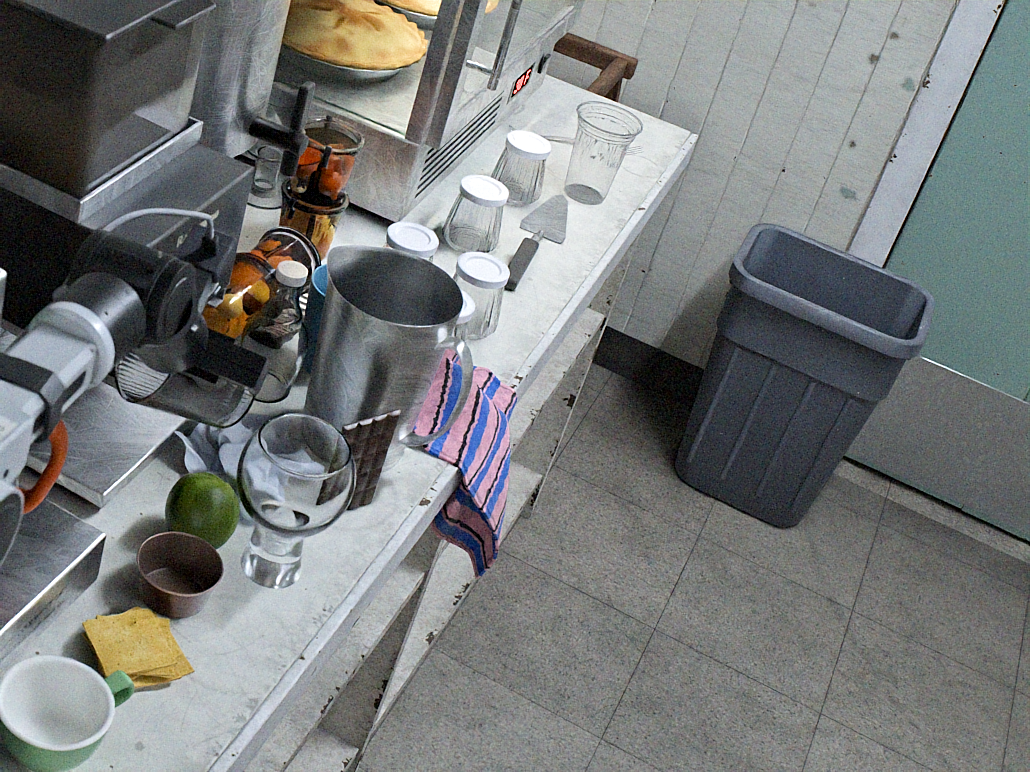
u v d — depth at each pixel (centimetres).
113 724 124.5
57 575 128.3
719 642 257.4
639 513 284.5
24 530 132.4
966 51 257.6
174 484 143.2
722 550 278.2
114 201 136.7
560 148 224.7
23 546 130.7
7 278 140.2
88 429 151.7
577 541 275.6
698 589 268.3
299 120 165.1
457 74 184.2
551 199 207.8
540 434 270.7
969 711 249.5
